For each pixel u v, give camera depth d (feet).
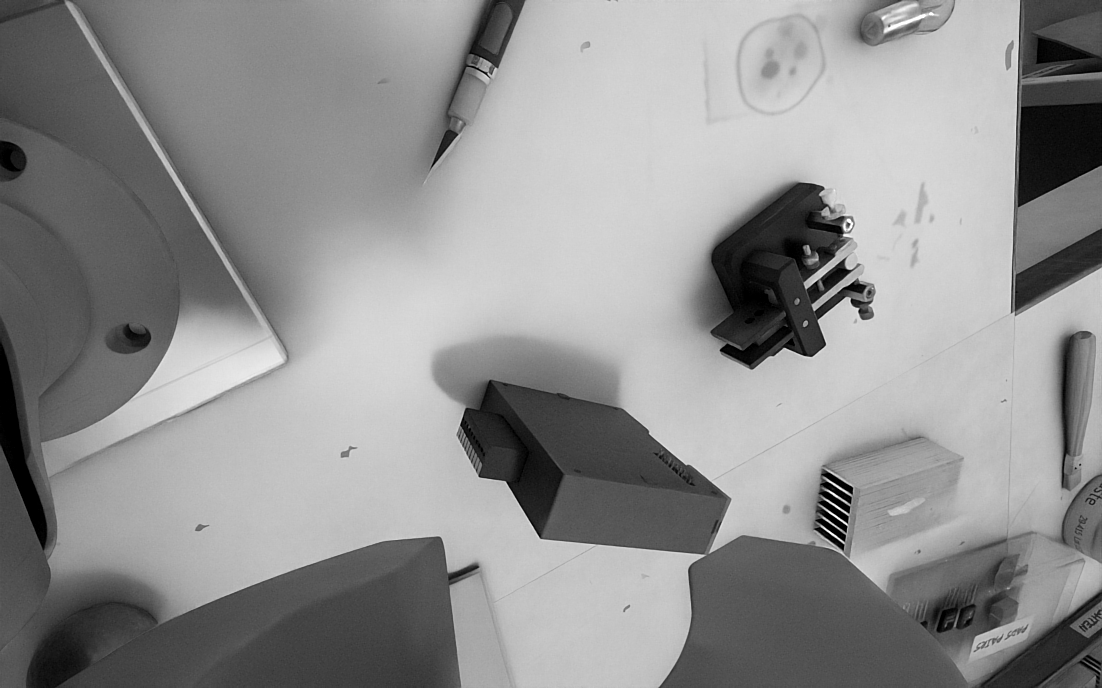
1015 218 1.266
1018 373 1.433
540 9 0.794
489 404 0.895
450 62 0.772
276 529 0.864
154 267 0.656
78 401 0.652
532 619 1.091
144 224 0.646
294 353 0.804
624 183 0.911
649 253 0.962
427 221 0.819
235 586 0.866
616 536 0.713
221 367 0.745
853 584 0.244
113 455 0.758
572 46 0.824
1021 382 1.448
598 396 1.005
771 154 0.994
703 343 1.055
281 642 0.232
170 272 0.670
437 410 0.904
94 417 0.678
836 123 1.025
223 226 0.731
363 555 0.335
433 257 0.836
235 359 0.748
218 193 0.719
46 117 0.616
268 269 0.763
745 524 1.229
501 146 0.827
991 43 1.103
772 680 0.166
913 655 0.177
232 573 0.859
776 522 1.263
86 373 0.636
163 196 0.672
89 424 0.682
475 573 1.001
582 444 0.775
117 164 0.648
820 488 1.284
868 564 1.429
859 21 0.984
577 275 0.926
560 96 0.837
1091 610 1.914
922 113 1.090
